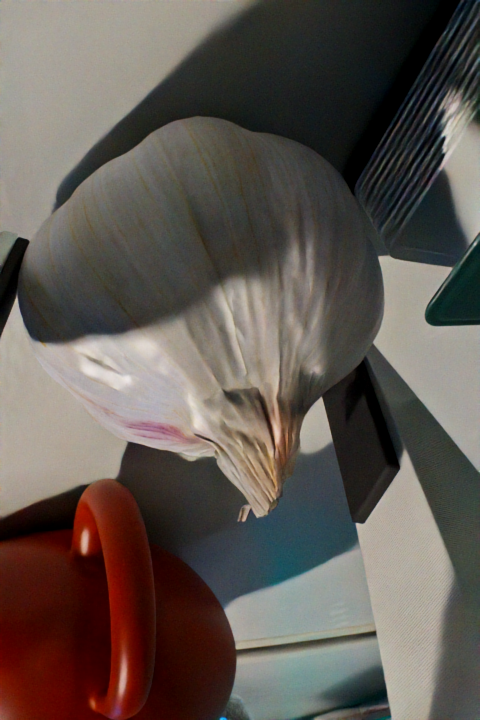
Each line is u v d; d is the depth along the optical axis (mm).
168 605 166
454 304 101
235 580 242
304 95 108
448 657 71
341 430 109
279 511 210
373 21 100
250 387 89
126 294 84
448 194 104
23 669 147
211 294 85
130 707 134
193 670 164
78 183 111
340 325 92
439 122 100
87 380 92
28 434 156
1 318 95
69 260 87
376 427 99
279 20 97
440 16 99
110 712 138
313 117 111
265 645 304
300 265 85
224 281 84
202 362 86
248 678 344
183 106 105
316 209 86
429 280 148
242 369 88
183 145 85
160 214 84
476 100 93
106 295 85
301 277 86
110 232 84
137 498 186
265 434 90
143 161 88
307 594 269
